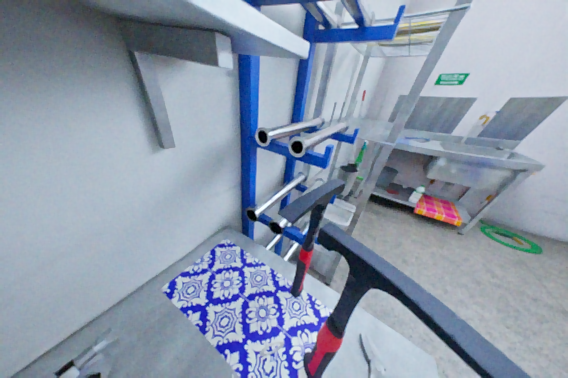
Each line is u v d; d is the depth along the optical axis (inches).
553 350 51.38
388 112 97.73
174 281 18.74
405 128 96.62
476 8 75.43
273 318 16.77
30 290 12.68
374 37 22.41
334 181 13.31
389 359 15.65
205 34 8.37
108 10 9.73
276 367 14.20
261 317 16.72
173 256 20.48
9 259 11.52
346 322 9.42
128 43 11.49
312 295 18.98
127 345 14.71
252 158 23.27
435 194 101.10
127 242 15.82
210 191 21.46
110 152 12.74
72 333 15.59
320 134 20.41
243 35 7.96
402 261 66.73
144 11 7.82
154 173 15.43
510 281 66.54
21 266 11.94
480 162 71.70
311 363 13.14
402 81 90.70
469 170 75.35
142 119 13.49
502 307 58.04
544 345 51.85
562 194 83.11
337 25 25.38
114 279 16.25
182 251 21.31
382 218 88.30
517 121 79.98
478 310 55.86
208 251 22.18
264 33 8.32
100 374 11.42
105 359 11.21
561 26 70.49
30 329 13.59
